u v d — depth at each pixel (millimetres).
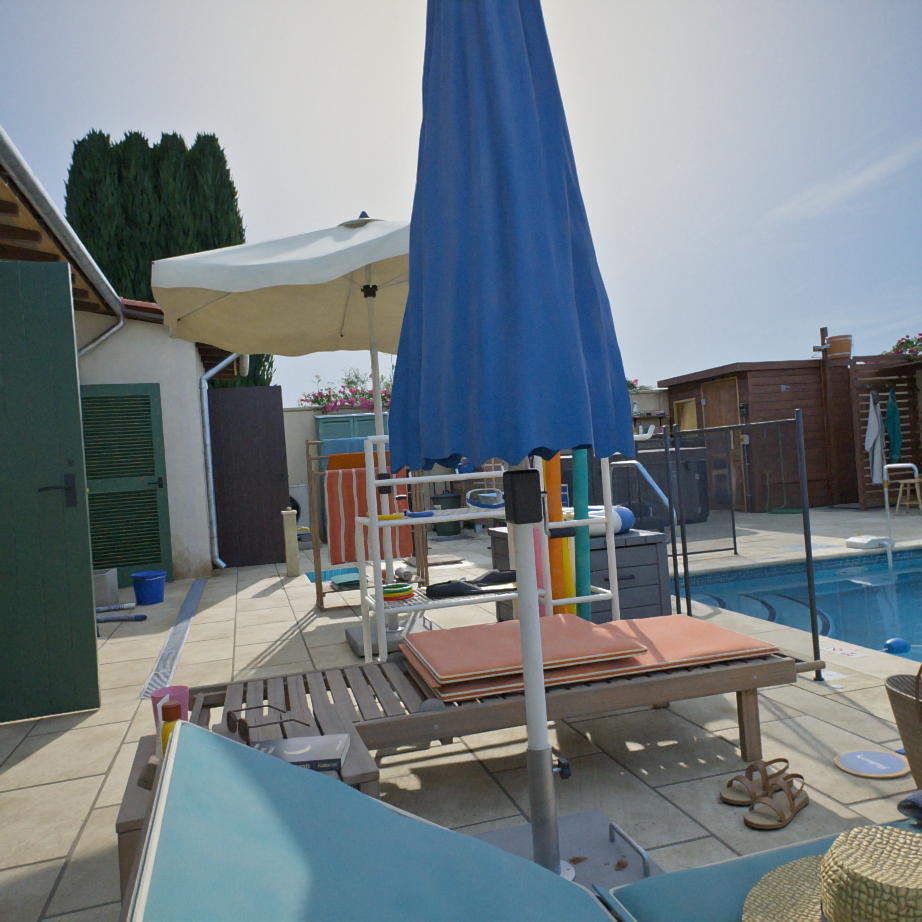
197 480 8025
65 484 3453
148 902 572
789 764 2371
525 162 1538
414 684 2631
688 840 1962
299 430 11113
